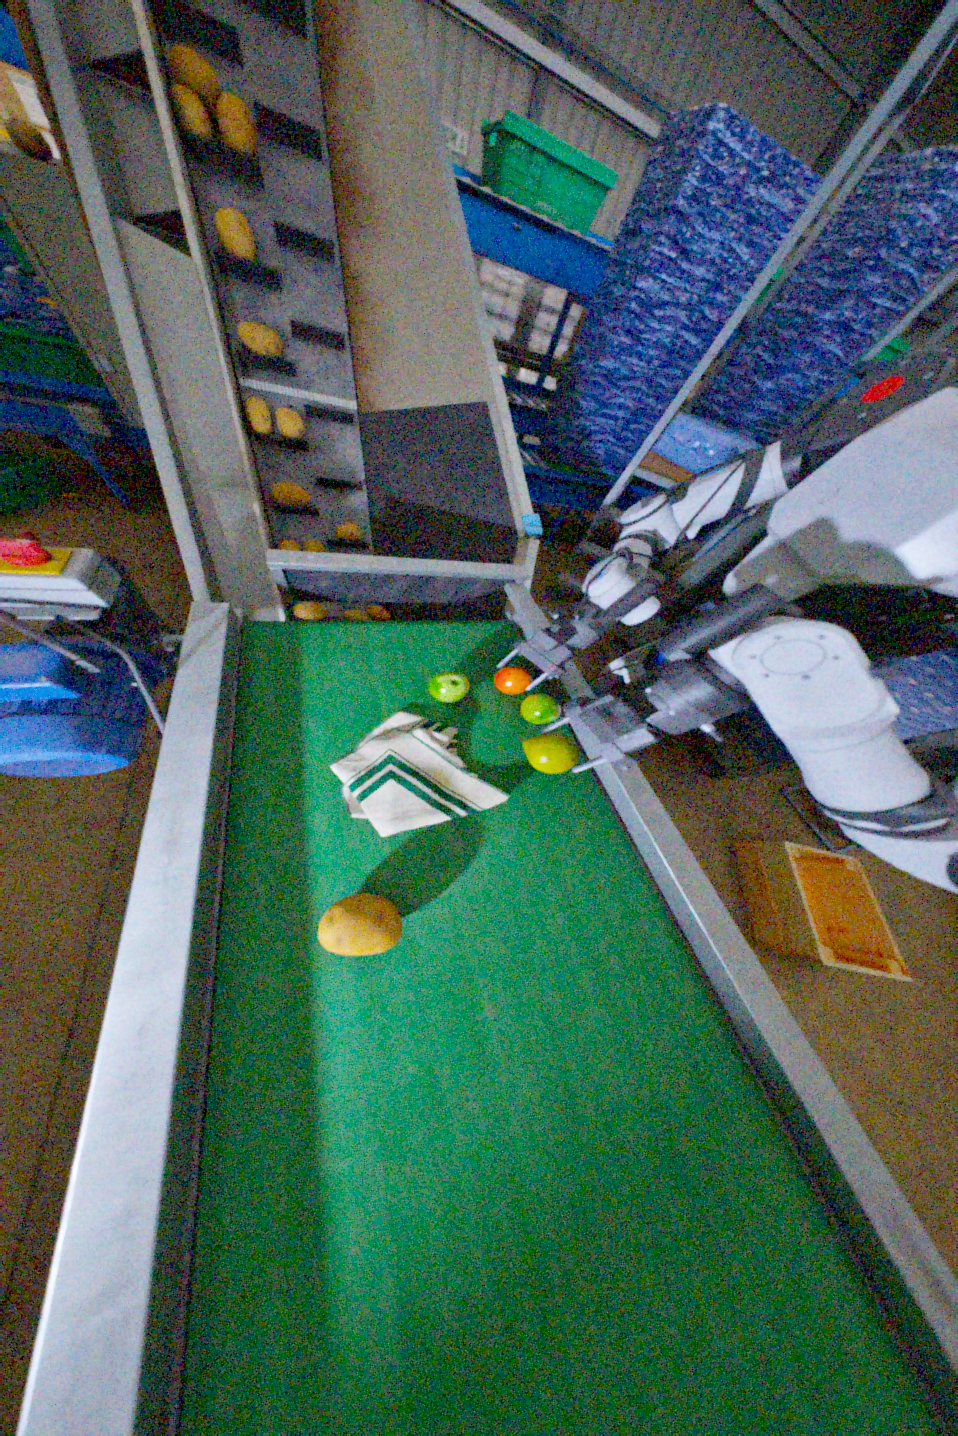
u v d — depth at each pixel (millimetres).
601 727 283
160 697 1267
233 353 885
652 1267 299
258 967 353
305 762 493
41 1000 779
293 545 1045
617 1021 398
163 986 299
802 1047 387
